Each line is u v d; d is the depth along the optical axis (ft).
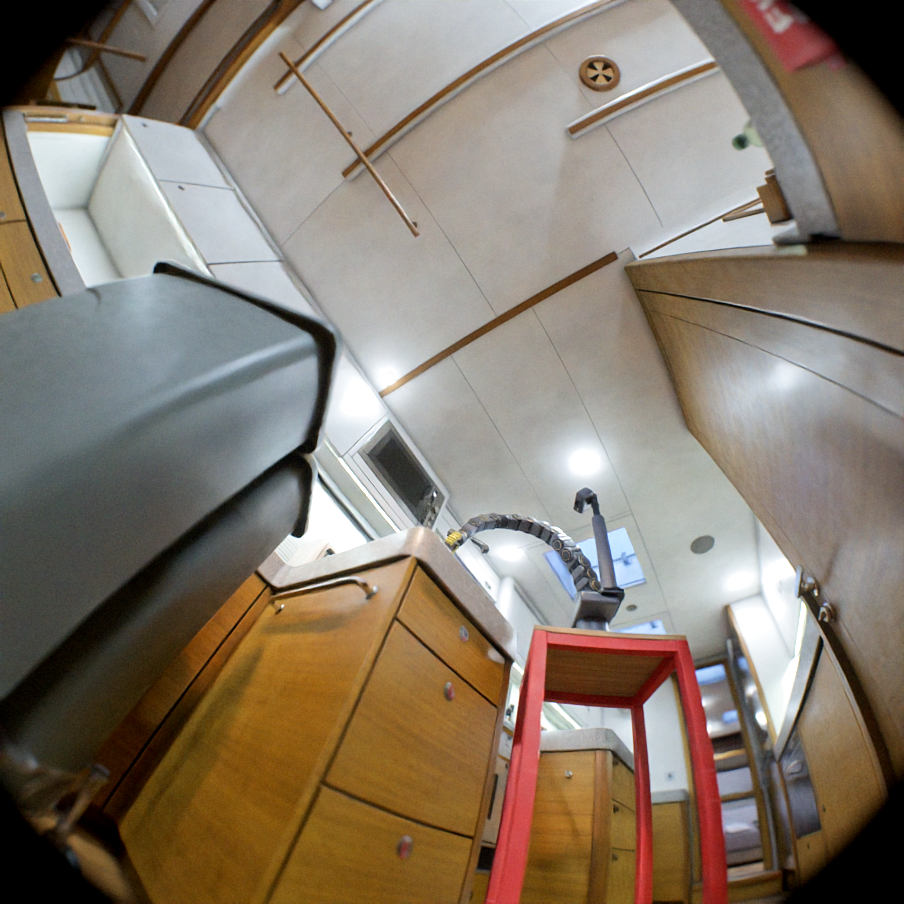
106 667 0.904
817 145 0.646
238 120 4.177
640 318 4.544
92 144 2.828
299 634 2.210
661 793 5.523
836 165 0.621
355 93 3.756
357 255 5.114
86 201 3.679
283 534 2.307
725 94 2.569
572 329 4.907
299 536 2.627
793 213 1.024
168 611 1.257
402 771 1.420
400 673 1.760
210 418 1.127
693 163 3.257
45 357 0.776
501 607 7.024
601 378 5.145
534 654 2.286
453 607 2.446
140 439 0.846
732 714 10.966
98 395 0.779
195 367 1.090
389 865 1.031
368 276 5.254
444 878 1.163
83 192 3.465
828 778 1.462
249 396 1.306
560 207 4.095
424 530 2.562
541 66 3.106
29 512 0.521
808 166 0.762
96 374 0.827
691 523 5.929
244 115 4.119
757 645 5.403
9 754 0.393
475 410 5.979
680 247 2.983
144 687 1.173
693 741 1.534
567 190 3.952
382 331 5.678
